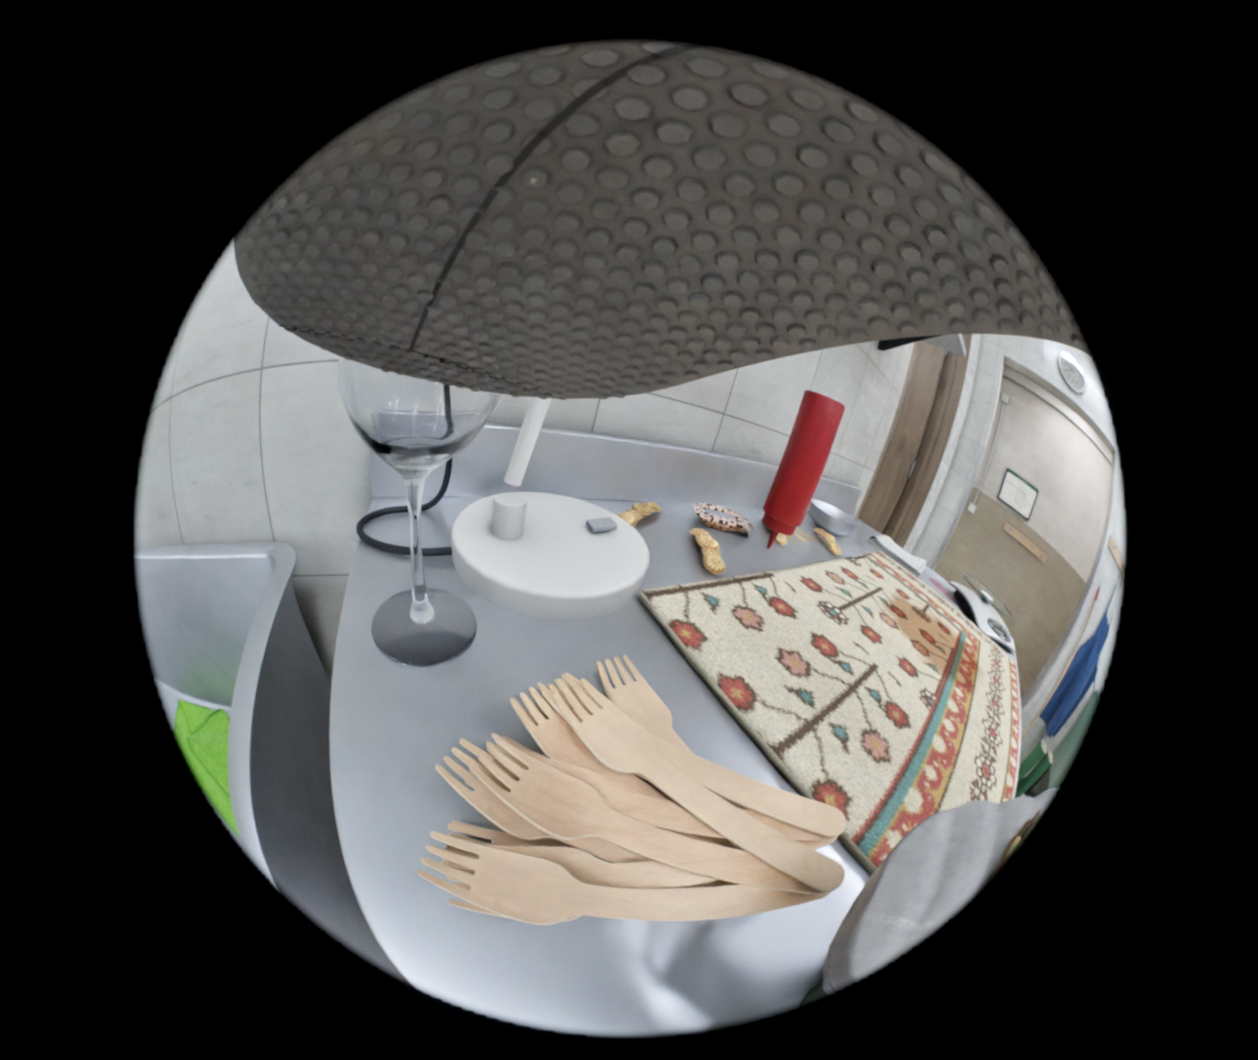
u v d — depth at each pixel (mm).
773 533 428
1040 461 1413
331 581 320
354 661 143
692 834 103
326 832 134
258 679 120
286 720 159
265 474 219
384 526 260
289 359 185
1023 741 775
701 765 130
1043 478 1404
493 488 360
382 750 110
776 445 577
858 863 94
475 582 225
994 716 188
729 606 282
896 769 146
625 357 60
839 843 109
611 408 401
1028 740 733
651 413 430
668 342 52
